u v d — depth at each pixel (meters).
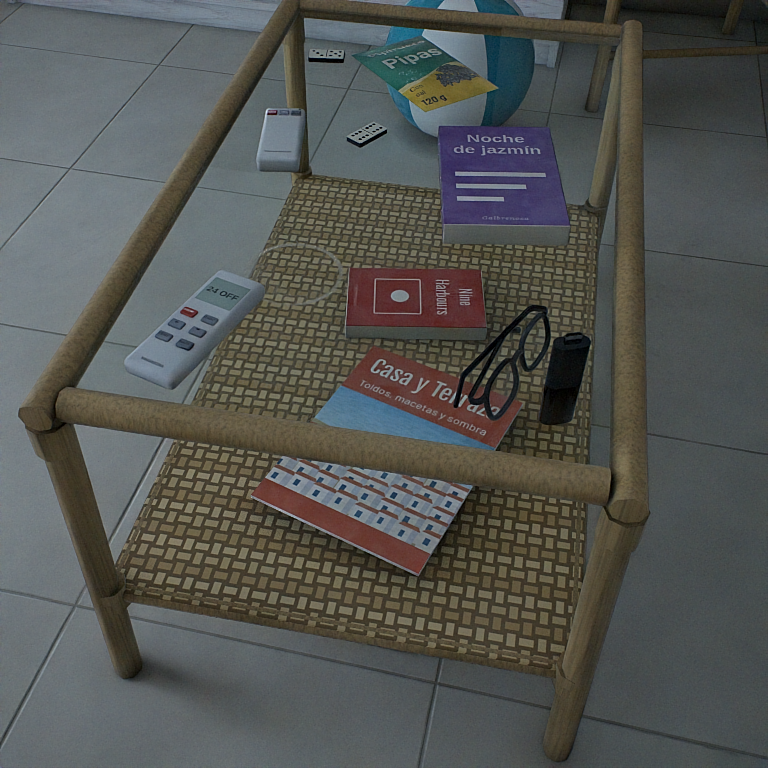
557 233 0.904
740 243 1.660
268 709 1.035
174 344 0.783
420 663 1.076
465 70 1.144
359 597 0.955
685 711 1.040
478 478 0.708
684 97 2.036
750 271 1.603
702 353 1.455
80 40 2.198
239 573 0.974
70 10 2.312
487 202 0.925
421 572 0.977
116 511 1.226
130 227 1.676
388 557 0.955
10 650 1.084
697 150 1.881
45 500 1.238
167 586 0.962
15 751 1.001
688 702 1.047
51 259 1.607
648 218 1.713
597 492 0.696
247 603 0.948
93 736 1.013
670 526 1.218
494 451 0.717
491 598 0.955
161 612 1.120
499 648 0.916
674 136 1.919
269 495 1.011
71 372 0.778
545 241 0.911
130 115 1.957
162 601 0.953
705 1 2.303
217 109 1.082
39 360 1.428
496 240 0.911
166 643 1.091
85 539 0.875
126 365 0.771
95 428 1.330
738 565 1.177
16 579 1.151
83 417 0.749
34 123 1.928
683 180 1.803
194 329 0.793
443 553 0.994
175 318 0.806
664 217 1.715
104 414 0.744
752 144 1.899
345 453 0.720
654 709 1.041
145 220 0.926
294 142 1.010
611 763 0.998
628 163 1.009
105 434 1.322
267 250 0.904
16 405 1.360
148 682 1.057
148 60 2.133
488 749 1.006
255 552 0.992
